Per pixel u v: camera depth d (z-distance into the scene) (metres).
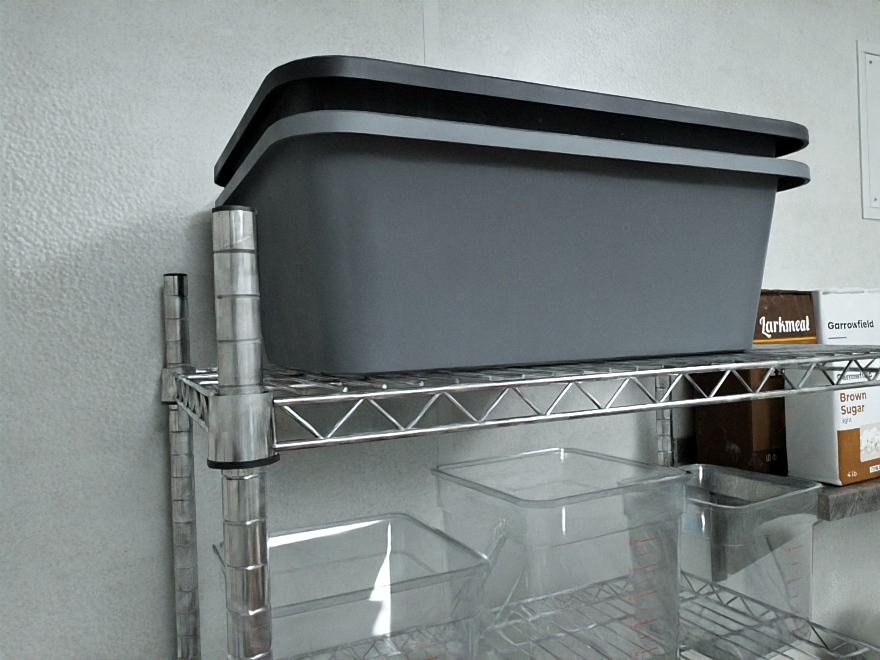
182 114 0.813
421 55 0.951
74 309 0.761
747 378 1.028
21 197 0.740
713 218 0.625
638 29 1.124
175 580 0.765
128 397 0.783
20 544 0.735
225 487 0.384
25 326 0.740
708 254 0.627
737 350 0.668
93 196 0.770
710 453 1.093
